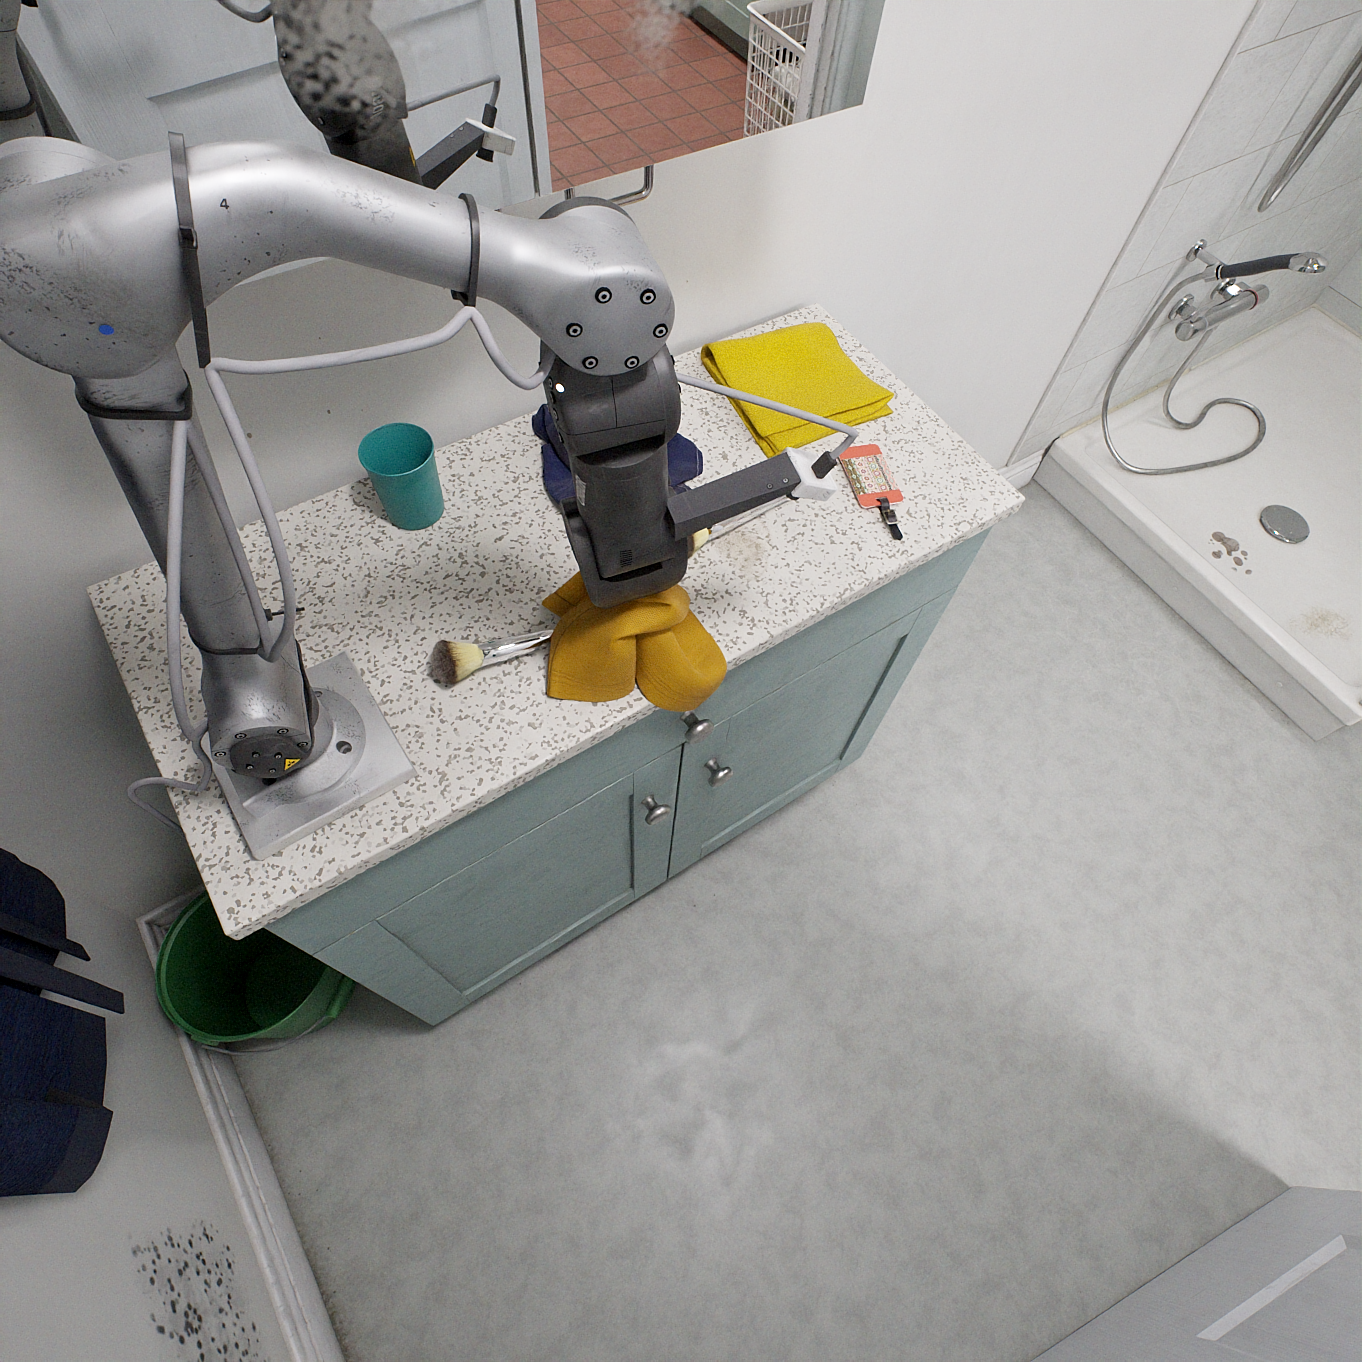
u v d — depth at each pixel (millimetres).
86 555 800
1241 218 1685
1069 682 1850
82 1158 759
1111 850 1659
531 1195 1293
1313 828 1719
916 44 901
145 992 1233
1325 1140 1425
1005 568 1996
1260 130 1456
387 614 813
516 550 864
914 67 923
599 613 753
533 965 1464
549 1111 1353
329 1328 1183
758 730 1117
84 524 775
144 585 808
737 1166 1335
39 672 872
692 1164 1332
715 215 924
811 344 1030
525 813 853
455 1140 1322
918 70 930
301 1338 1112
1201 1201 1364
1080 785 1725
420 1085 1356
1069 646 1898
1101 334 1725
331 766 696
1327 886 1657
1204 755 1785
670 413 496
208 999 1286
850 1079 1413
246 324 720
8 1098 680
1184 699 1852
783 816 1640
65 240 309
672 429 509
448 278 389
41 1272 764
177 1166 1066
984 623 1911
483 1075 1371
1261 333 2316
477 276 389
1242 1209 1363
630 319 424
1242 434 2141
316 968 1428
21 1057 709
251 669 575
